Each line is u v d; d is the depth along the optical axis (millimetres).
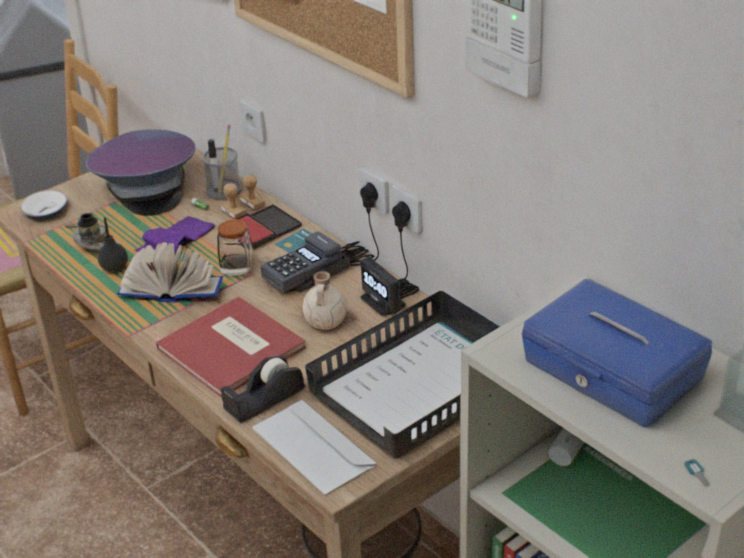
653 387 1736
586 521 2050
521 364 1914
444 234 2402
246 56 2703
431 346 2357
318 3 2369
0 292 3143
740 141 1722
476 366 1933
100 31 3249
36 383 3504
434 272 2486
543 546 2014
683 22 1710
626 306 1889
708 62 1706
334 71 2458
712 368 1885
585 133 1970
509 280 2300
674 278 1950
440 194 2355
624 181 1947
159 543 2985
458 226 2354
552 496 2101
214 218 2776
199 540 2990
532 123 2061
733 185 1768
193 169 2960
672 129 1817
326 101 2528
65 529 3031
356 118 2469
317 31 2413
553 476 2141
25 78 3822
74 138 3436
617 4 1794
